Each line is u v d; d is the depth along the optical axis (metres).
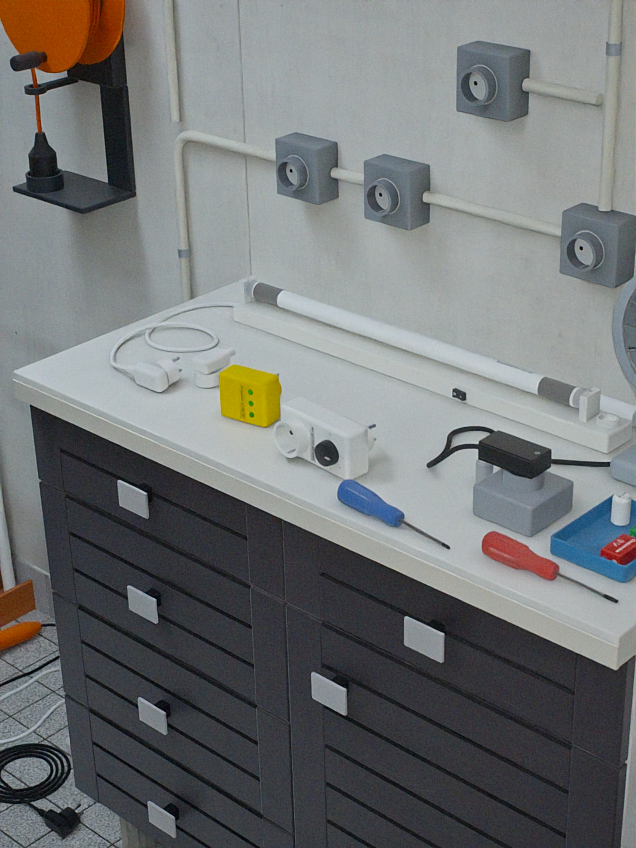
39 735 2.961
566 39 1.953
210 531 2.080
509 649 1.769
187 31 2.414
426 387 2.146
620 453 1.911
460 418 2.070
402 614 1.874
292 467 1.962
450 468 1.950
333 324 2.254
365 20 2.164
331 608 1.962
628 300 1.834
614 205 1.990
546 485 1.824
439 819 1.961
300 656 2.040
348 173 2.263
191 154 2.506
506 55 1.969
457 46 2.072
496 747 1.841
